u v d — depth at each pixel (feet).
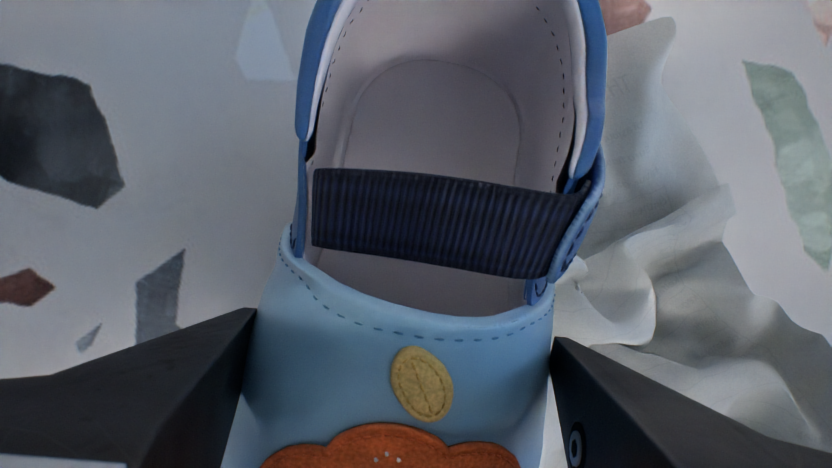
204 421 0.292
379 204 0.319
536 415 0.381
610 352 0.628
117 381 0.264
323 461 0.332
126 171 0.624
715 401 0.585
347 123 0.481
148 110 0.620
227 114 0.627
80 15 0.605
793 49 0.669
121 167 0.623
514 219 0.302
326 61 0.363
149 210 0.630
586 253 0.669
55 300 0.632
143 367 0.282
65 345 0.638
